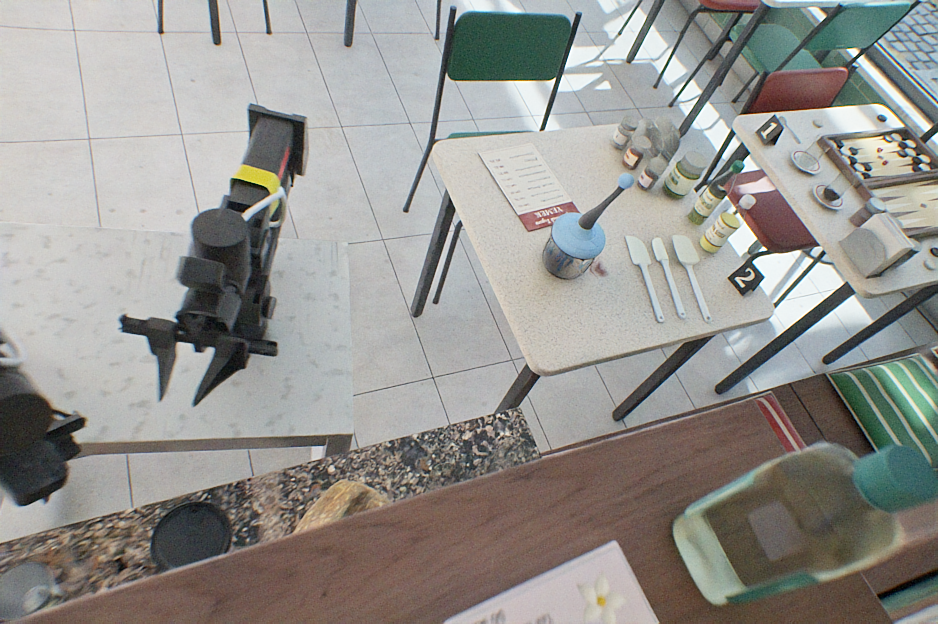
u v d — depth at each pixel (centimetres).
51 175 218.3
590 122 306.2
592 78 325.8
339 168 251.6
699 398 233.2
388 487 96.5
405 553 45.0
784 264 284.0
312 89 271.9
